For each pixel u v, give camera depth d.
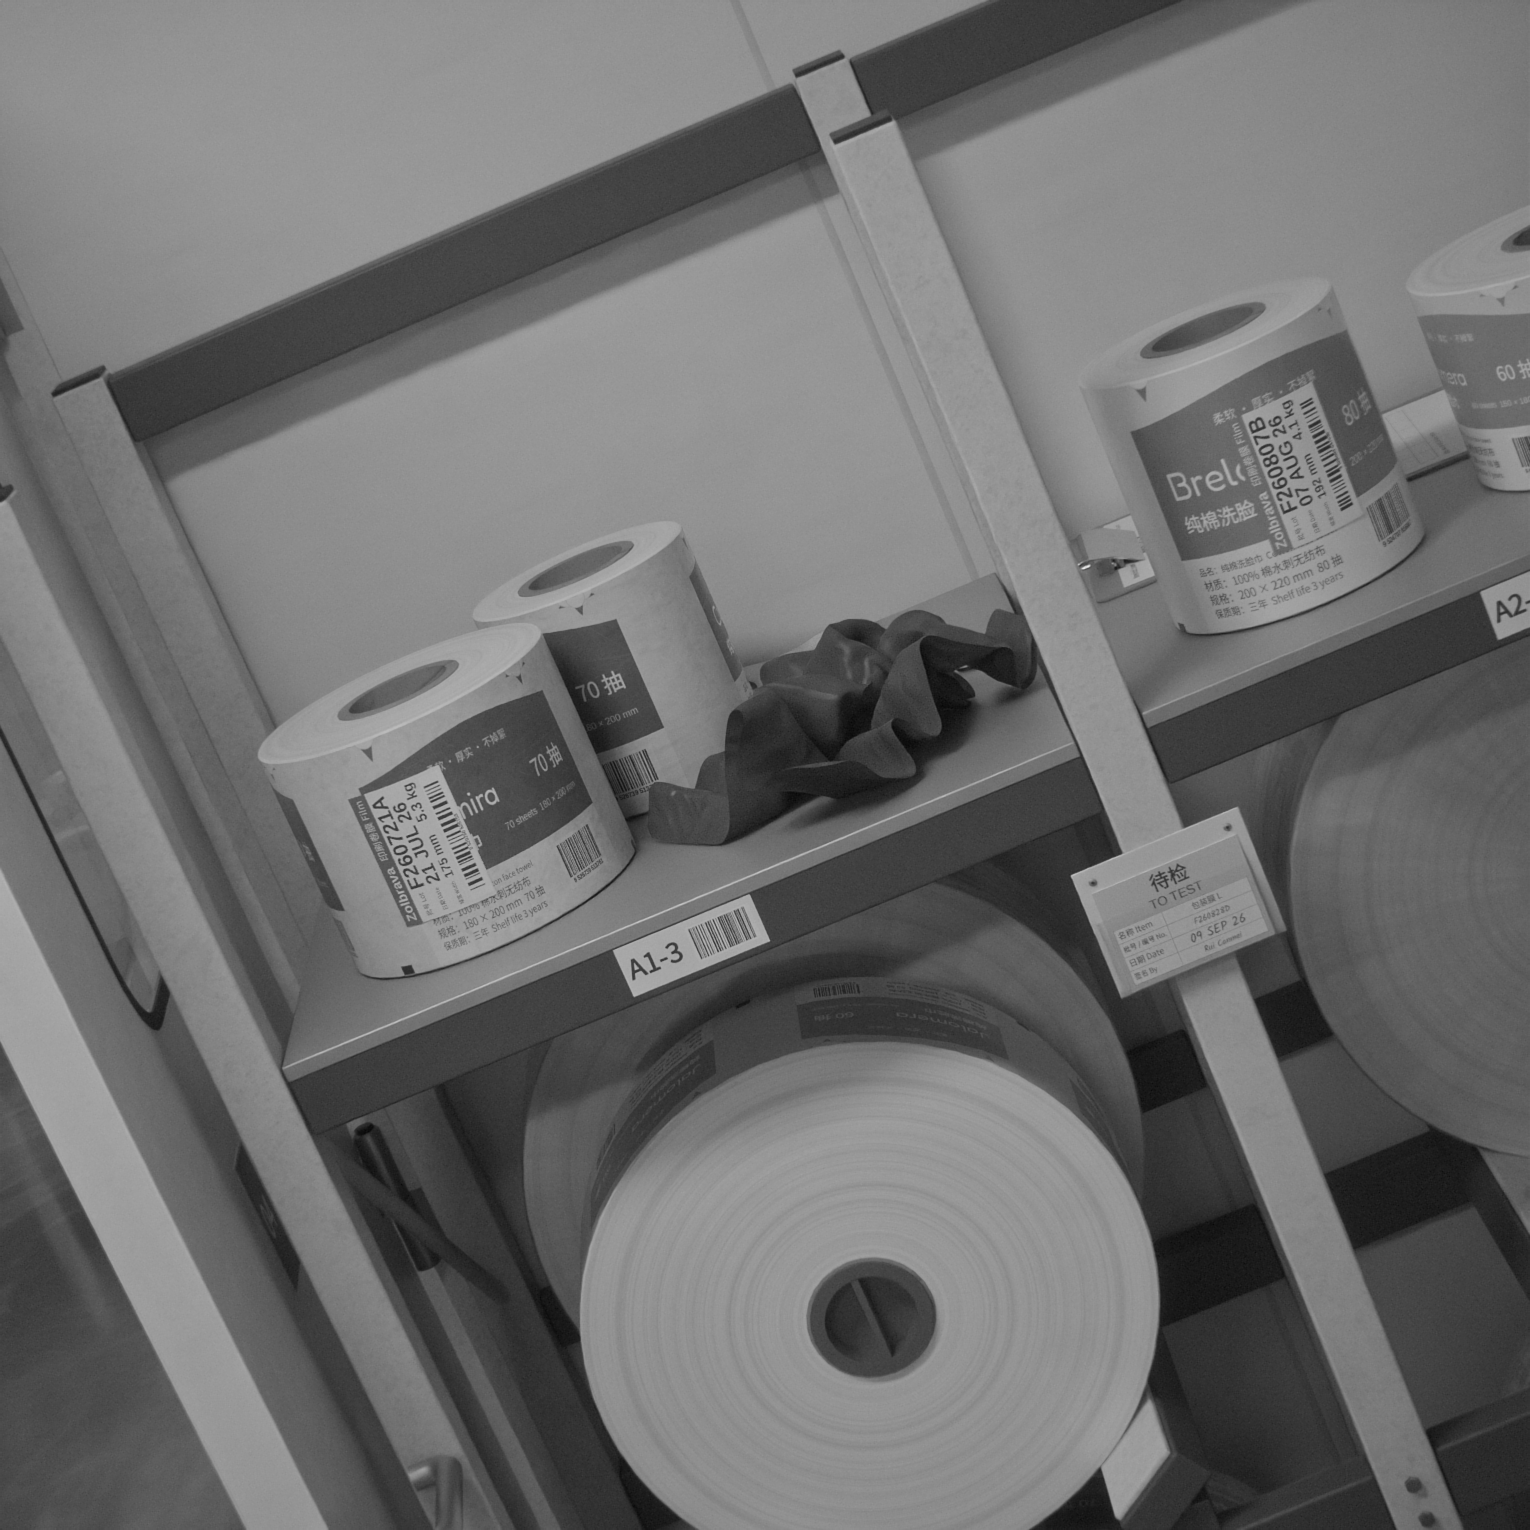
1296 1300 3.294
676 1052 2.915
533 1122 3.018
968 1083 2.790
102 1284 6.852
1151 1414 2.841
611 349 3.120
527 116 3.069
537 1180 3.031
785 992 2.913
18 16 3.033
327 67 3.053
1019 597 2.607
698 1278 2.821
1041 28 3.014
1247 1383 3.372
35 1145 7.840
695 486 3.151
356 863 2.730
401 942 2.743
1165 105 3.085
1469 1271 3.353
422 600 3.167
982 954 2.997
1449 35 3.079
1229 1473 3.394
